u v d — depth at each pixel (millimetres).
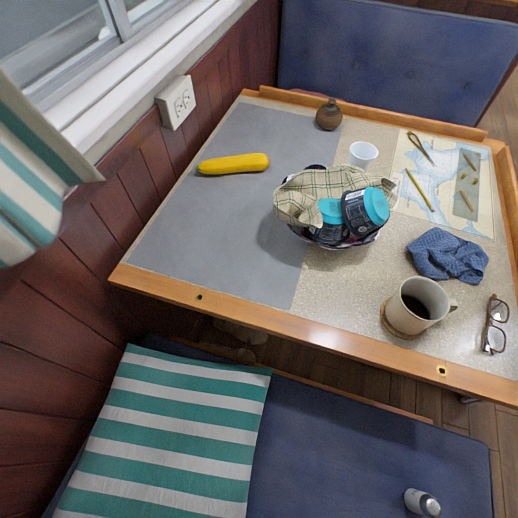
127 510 516
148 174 674
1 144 296
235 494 548
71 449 671
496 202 770
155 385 631
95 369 677
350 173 682
